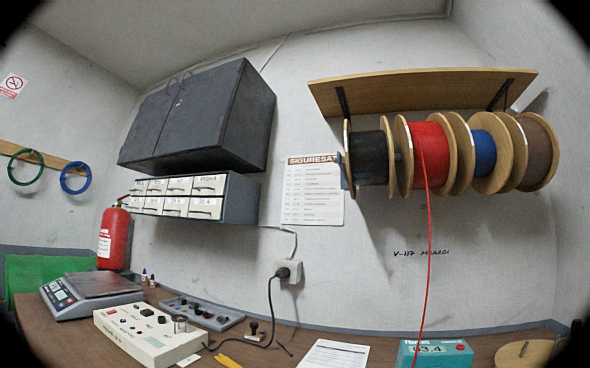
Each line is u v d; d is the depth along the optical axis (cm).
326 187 67.6
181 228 84.6
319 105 67.7
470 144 32.4
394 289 50.8
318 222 64.8
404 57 73.9
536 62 34.4
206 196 59.8
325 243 62.4
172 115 66.9
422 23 77.0
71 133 106.5
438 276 47.7
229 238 74.5
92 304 38.0
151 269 84.4
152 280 75.6
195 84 69.1
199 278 73.5
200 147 54.9
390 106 64.3
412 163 36.6
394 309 48.6
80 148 114.3
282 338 46.8
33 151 77.6
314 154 72.9
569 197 32.4
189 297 67.7
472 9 51.2
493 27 45.6
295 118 81.7
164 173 85.8
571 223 30.9
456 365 18.0
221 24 98.6
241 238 72.8
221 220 55.2
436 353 20.5
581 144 27.0
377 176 44.4
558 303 27.8
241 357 35.4
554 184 38.4
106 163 135.8
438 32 72.0
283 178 74.7
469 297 42.0
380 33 83.4
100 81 121.2
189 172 82.5
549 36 24.9
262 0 82.1
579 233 27.6
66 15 60.9
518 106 50.3
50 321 26.1
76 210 110.2
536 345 20.0
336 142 72.1
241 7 86.5
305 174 71.6
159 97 77.8
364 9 84.7
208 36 107.9
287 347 41.8
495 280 40.7
